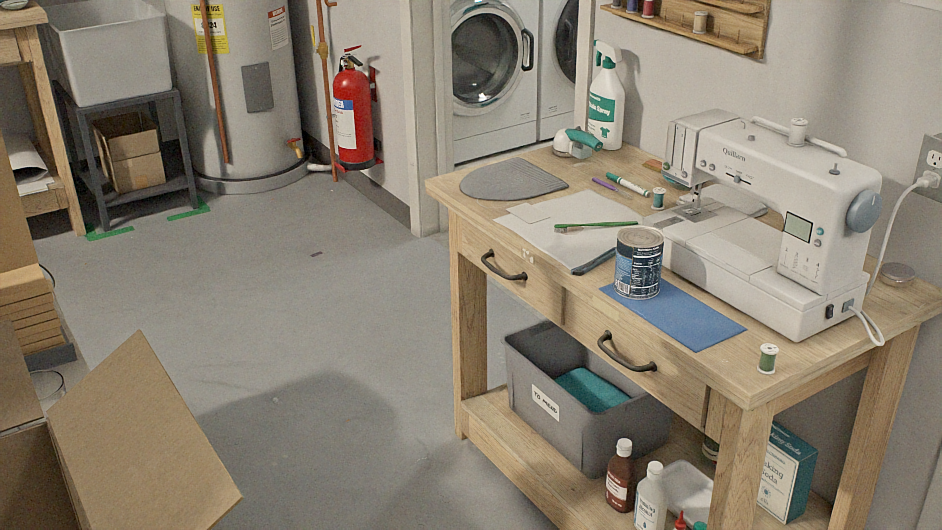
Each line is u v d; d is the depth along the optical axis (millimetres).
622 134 2357
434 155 3501
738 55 2022
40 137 3890
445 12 3269
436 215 3627
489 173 2225
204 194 4023
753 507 1720
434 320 3110
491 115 4221
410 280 3346
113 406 891
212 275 3398
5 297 1280
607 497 2142
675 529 1969
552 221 2013
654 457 2289
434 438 2578
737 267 1650
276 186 4054
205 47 3728
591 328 1848
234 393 2771
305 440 2578
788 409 2199
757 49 1951
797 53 1888
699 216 1829
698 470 2201
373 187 3893
